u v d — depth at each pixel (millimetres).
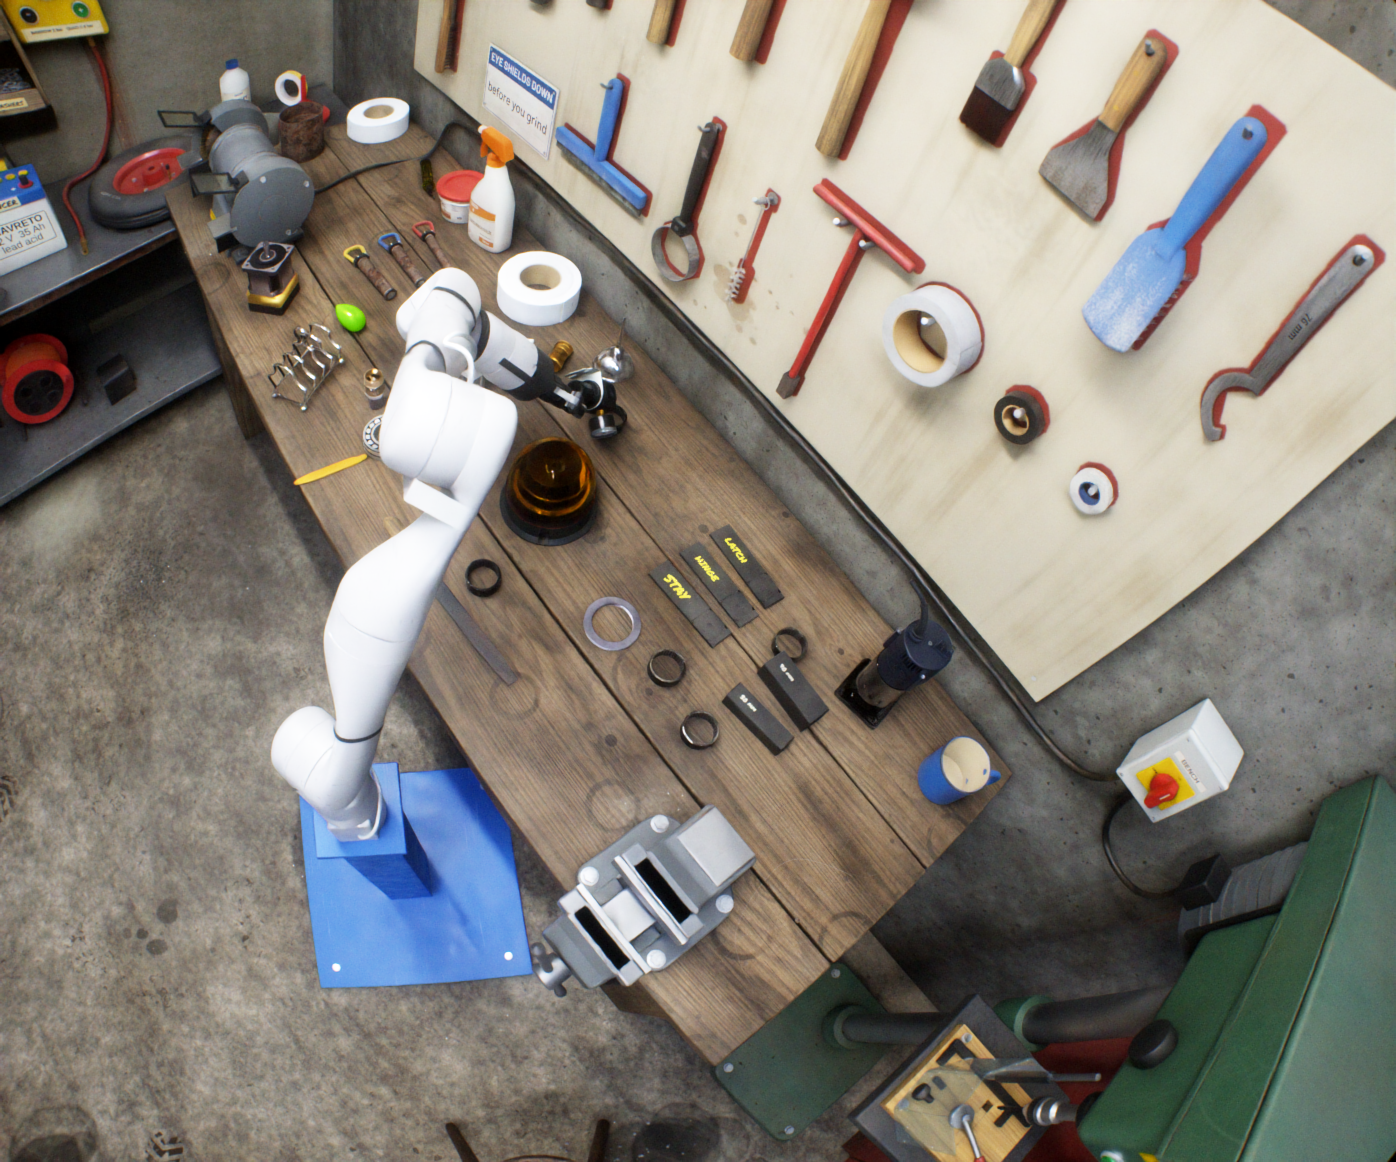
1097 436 805
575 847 1007
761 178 993
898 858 1099
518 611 1146
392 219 1484
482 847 1799
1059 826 1176
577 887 842
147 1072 1294
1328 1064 457
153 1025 1352
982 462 959
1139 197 614
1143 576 836
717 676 1173
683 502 1305
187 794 1659
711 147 1007
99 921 1424
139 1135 1226
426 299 857
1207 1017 603
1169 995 705
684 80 989
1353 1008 487
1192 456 713
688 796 1076
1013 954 1447
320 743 794
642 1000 1302
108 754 1629
